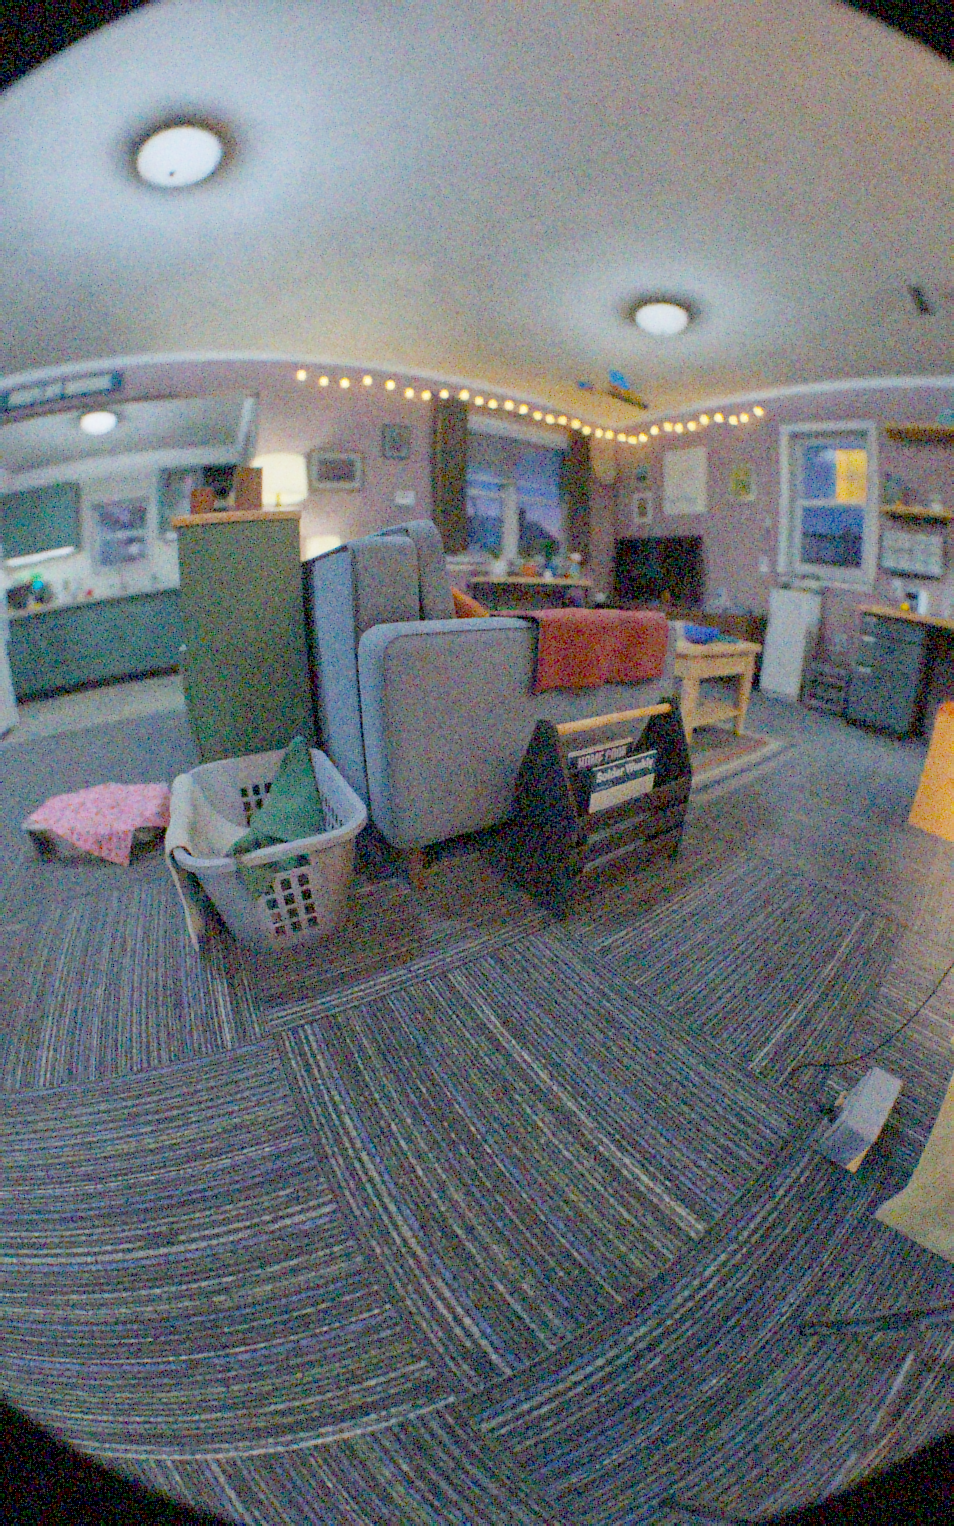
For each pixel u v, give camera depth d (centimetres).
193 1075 52.4
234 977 74.1
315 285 158.0
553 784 89.2
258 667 115.0
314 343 221.6
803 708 277.7
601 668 101.8
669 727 109.5
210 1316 19.1
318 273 147.8
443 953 85.5
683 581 358.0
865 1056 50.5
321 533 289.7
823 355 186.4
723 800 148.9
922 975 65.2
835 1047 56.1
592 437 385.7
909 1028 54.7
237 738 116.8
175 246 95.1
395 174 86.9
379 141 67.4
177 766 173.4
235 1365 14.0
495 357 265.1
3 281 55.0
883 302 112.7
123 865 102.6
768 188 72.0
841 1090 48.2
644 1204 38.7
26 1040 46.1
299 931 83.6
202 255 108.4
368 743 91.5
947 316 95.9
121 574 368.7
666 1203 38.4
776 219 88.3
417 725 86.7
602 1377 17.4
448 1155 46.9
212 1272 24.9
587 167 83.5
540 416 350.1
